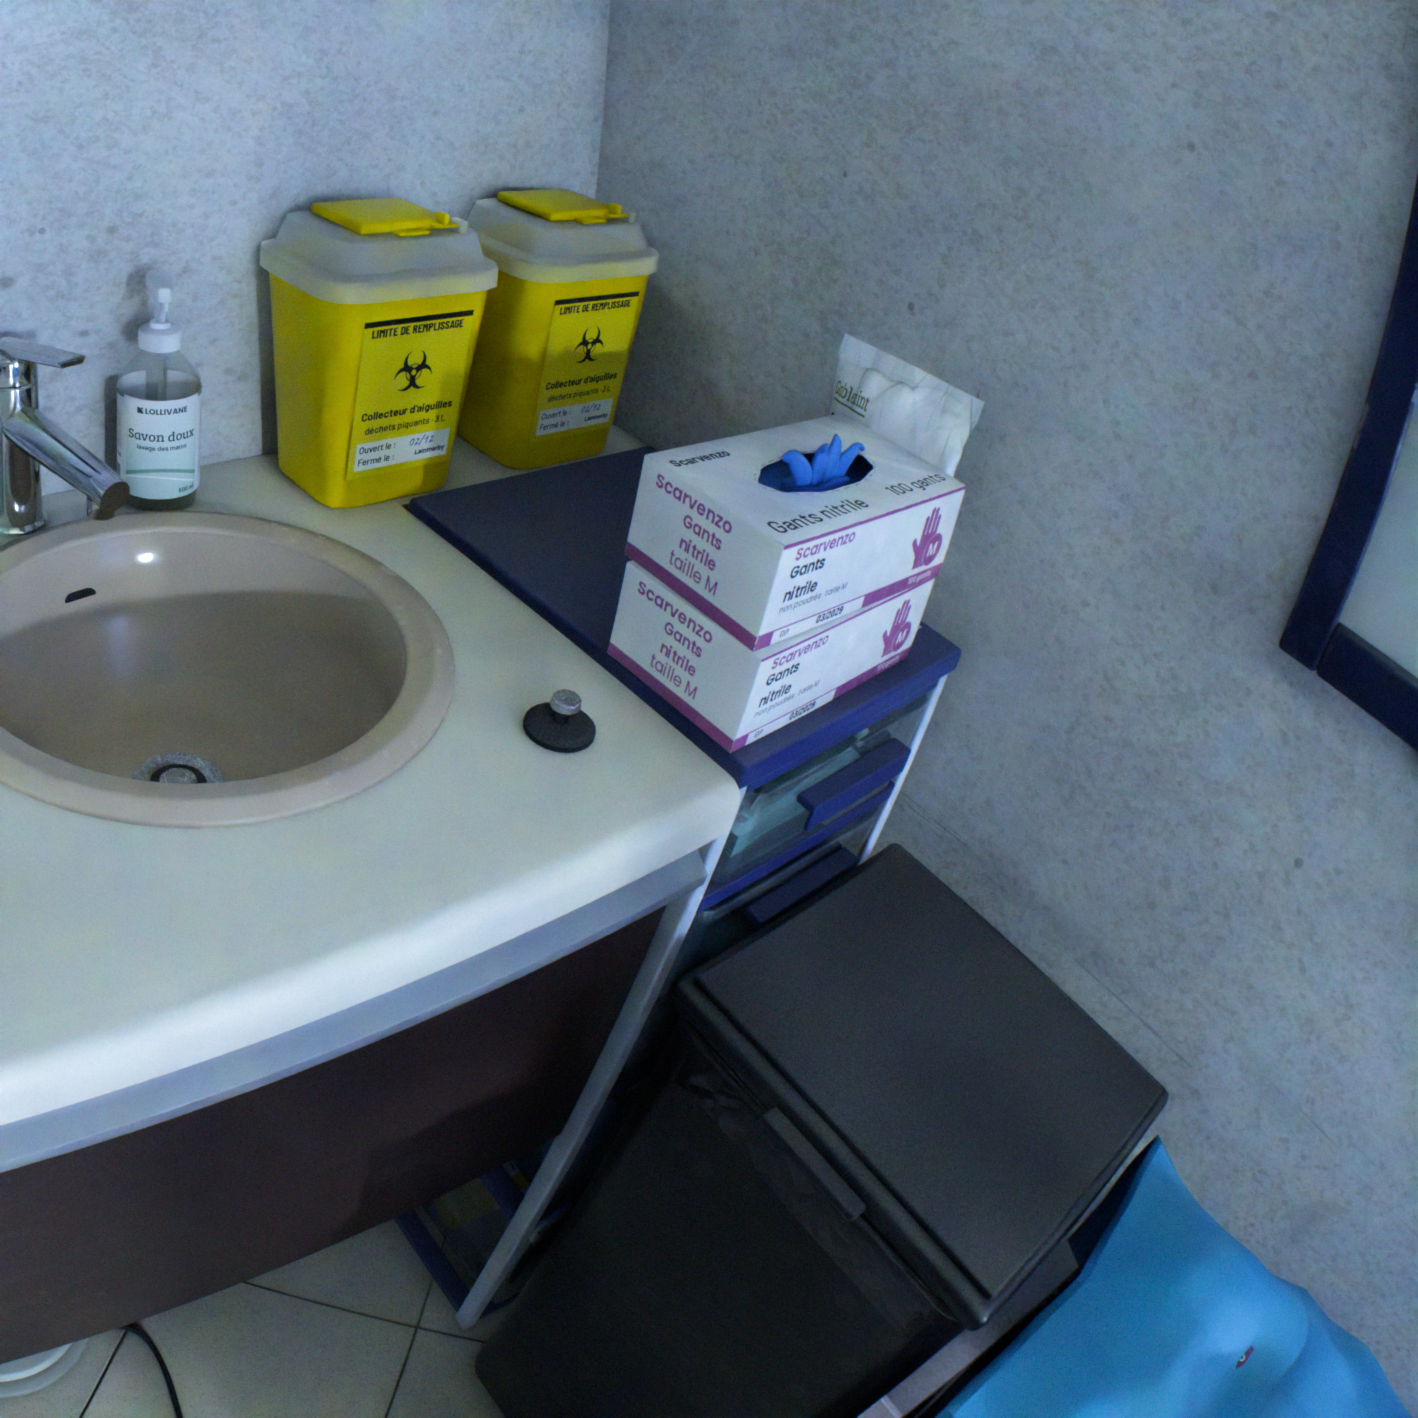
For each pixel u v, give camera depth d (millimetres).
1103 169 551
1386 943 361
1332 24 343
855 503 632
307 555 898
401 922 576
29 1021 531
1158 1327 336
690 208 953
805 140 808
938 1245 461
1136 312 551
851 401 769
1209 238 480
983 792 732
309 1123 667
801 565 605
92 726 924
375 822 644
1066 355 616
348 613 876
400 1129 721
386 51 924
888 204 745
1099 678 619
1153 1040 552
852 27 728
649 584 703
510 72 973
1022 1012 586
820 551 607
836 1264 534
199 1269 725
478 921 583
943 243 703
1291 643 443
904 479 661
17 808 665
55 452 852
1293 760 452
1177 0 451
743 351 931
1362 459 380
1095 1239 509
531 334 953
